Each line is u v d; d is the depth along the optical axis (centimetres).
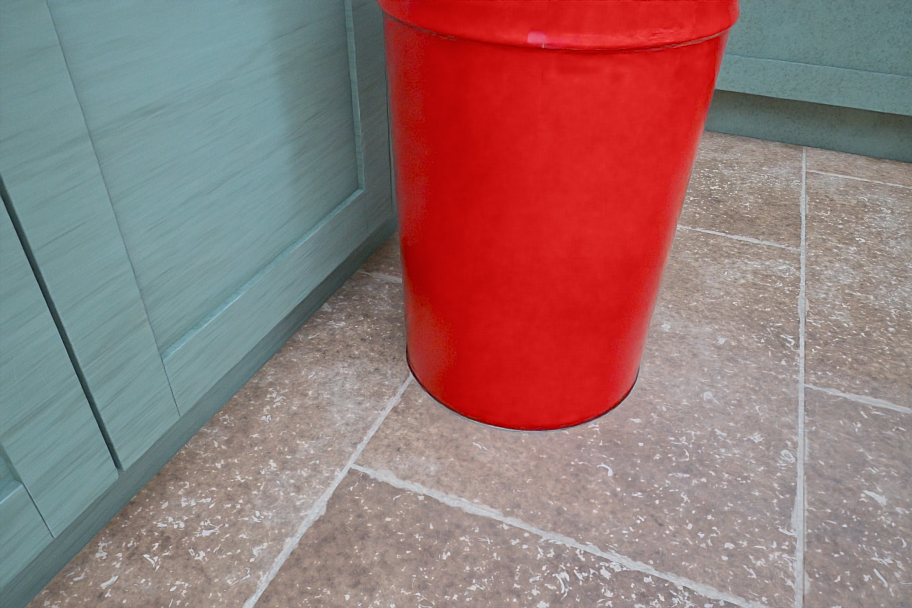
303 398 73.1
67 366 44.5
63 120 39.9
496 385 66.4
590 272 57.9
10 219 38.4
